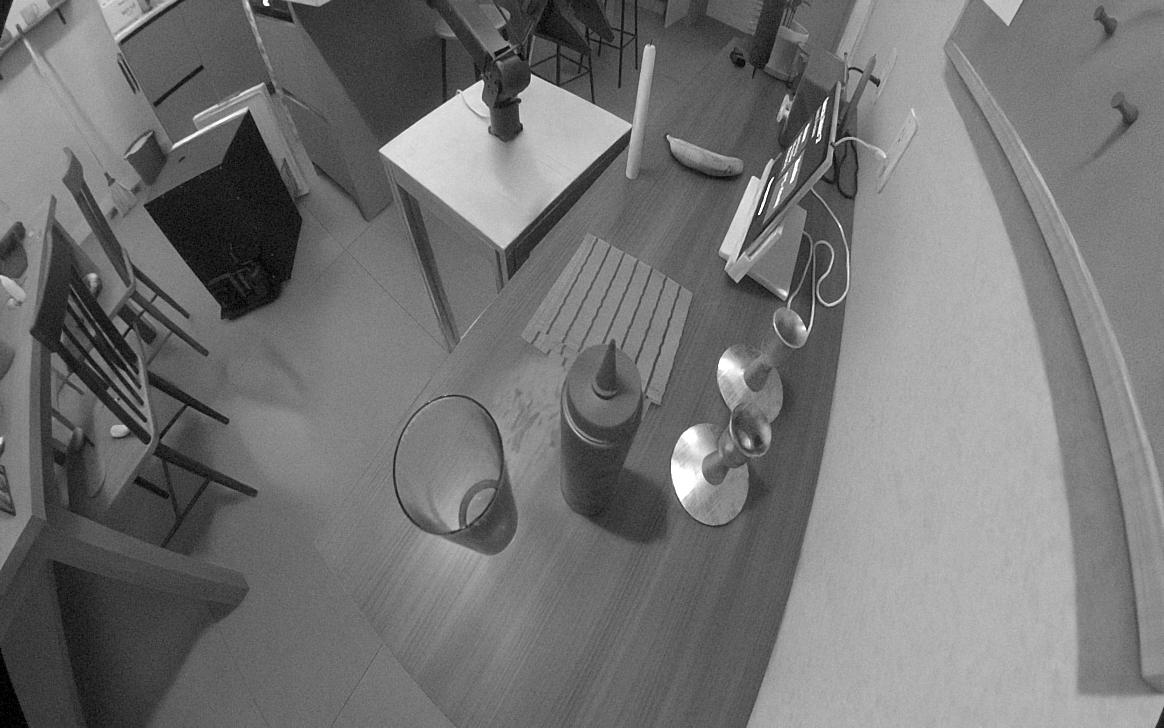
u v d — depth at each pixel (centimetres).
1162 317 5.6
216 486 98.2
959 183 26.8
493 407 37.9
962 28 29.8
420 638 27.2
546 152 66.4
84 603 63.8
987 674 9.7
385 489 32.8
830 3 268.2
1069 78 12.1
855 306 46.2
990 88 22.1
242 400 114.7
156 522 86.5
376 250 154.3
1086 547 7.4
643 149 61.4
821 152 34.4
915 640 14.9
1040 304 13.8
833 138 34.2
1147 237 6.5
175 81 153.2
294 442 110.8
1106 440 7.8
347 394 121.8
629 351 41.8
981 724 8.8
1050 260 13.6
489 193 60.0
